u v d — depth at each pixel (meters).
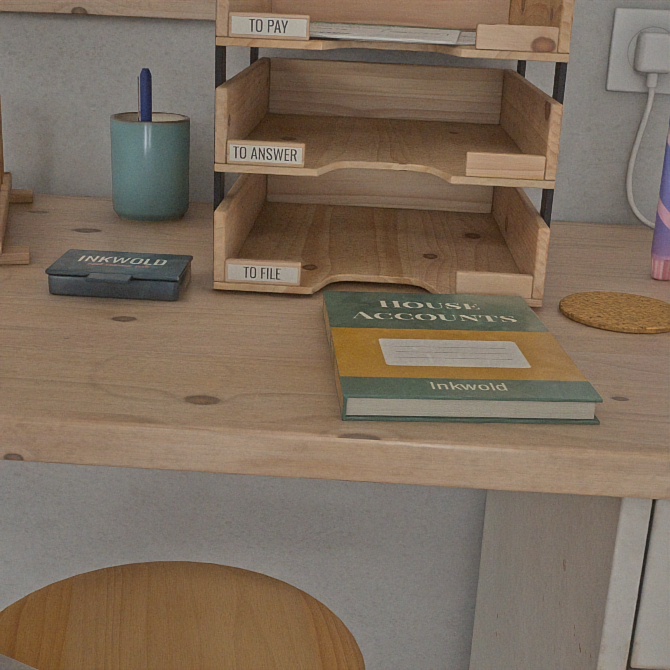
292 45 0.784
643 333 0.797
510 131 1.019
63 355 0.700
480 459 0.597
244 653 0.879
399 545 1.318
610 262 1.000
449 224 1.077
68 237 1.000
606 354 0.750
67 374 0.668
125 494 1.313
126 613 0.926
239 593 0.964
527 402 0.625
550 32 0.773
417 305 0.786
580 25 1.119
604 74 1.133
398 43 0.823
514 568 1.017
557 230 1.120
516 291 0.834
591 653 0.679
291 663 0.869
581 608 0.716
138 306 0.807
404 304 0.787
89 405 0.623
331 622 0.930
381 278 0.882
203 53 1.145
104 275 0.809
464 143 0.971
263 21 0.779
